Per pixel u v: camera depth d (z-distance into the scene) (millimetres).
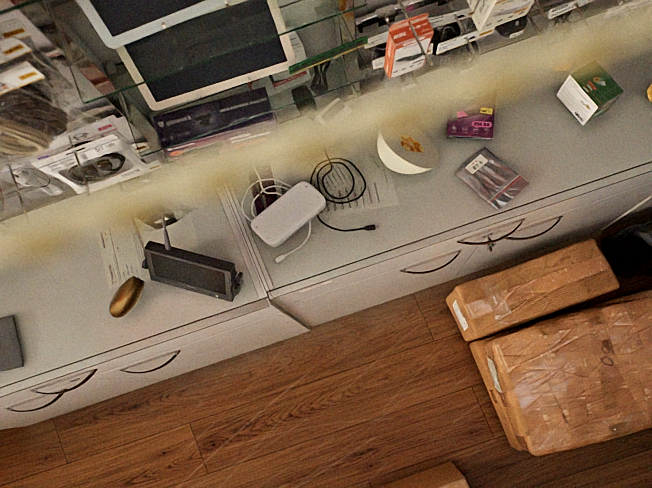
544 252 2547
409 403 2500
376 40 1385
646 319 2099
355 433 2499
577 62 128
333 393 2529
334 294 1889
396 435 2486
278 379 2555
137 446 2559
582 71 1512
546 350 2104
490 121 1612
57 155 1135
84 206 126
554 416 2086
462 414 2478
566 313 2394
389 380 2520
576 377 2085
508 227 1729
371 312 2565
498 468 2438
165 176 126
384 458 2477
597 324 2105
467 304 2205
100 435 2578
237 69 1194
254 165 130
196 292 1594
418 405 2496
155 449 2552
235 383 2566
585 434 2082
